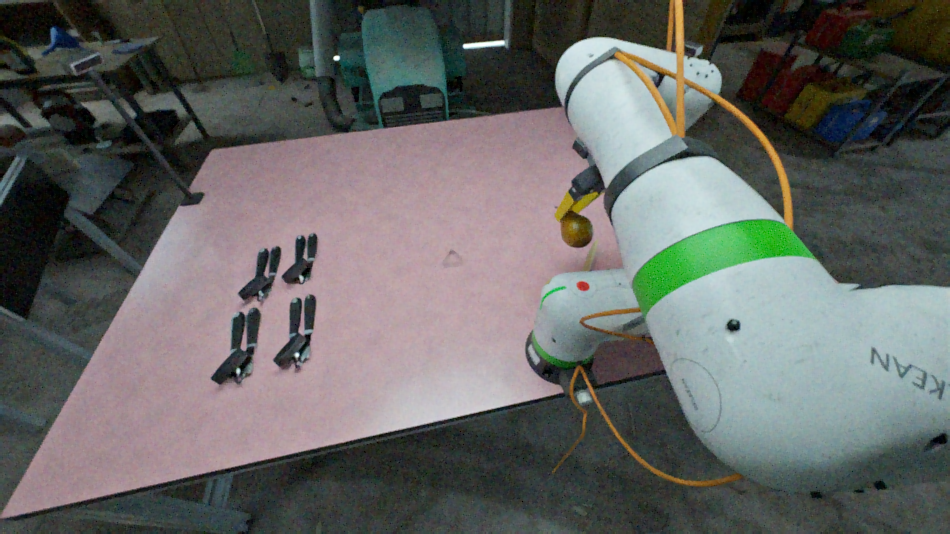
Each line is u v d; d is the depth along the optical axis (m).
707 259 0.242
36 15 3.392
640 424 1.376
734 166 2.557
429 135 1.479
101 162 2.183
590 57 0.433
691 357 0.234
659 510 1.189
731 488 1.226
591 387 0.629
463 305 0.881
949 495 1.195
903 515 1.162
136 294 0.935
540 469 1.281
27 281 1.195
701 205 0.263
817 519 1.161
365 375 0.763
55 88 3.585
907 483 0.195
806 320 0.201
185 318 0.878
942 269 1.858
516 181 1.236
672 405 1.422
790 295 0.210
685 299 0.245
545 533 1.156
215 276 0.971
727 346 0.216
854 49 2.389
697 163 0.293
